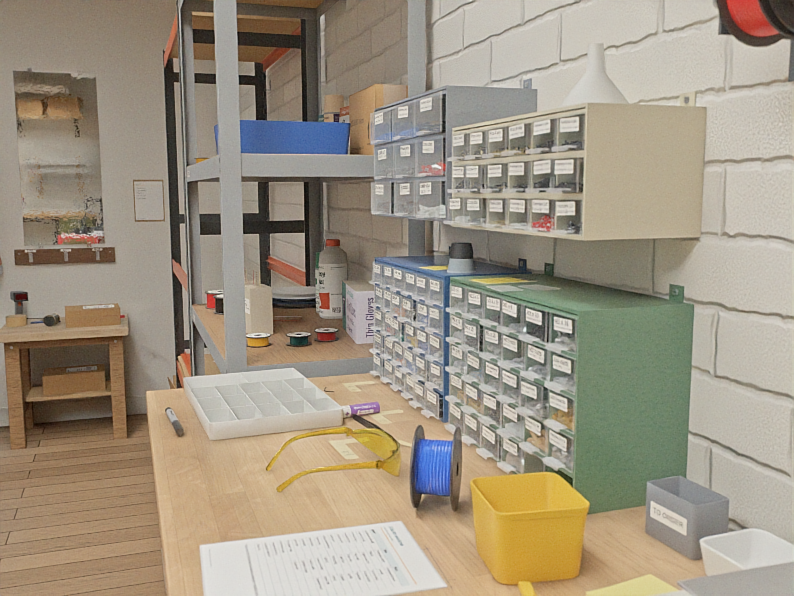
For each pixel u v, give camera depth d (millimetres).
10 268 4172
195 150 2290
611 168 812
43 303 4245
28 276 4205
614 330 843
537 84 1178
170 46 2697
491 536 715
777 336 763
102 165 4255
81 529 2951
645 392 866
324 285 2045
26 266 4195
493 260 1347
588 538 803
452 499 836
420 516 859
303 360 1556
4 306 4185
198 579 721
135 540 2856
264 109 3235
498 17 1288
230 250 1470
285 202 3056
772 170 760
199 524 840
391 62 1800
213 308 2229
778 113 750
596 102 852
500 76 1291
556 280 1103
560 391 872
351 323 1783
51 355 4290
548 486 792
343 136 1629
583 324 830
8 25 4030
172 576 727
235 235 1470
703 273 857
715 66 826
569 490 755
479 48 1360
